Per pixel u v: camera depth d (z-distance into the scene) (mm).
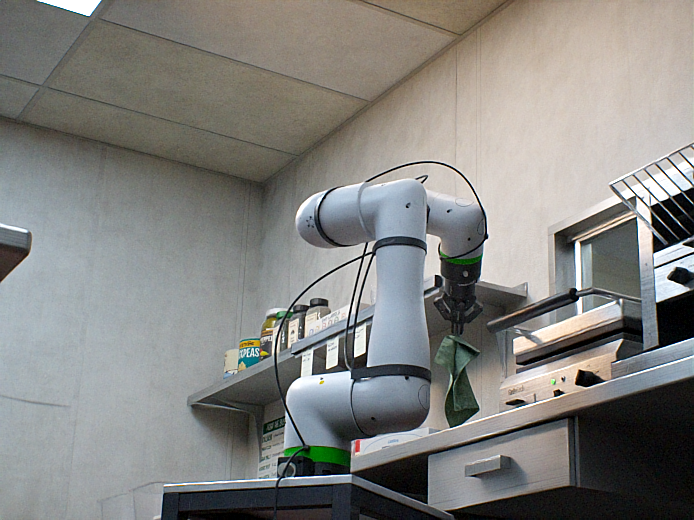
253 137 5208
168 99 4910
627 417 2288
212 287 5396
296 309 4589
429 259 4281
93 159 5281
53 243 5080
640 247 2429
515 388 2664
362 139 4913
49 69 4712
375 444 3016
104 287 5139
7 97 4944
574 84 3755
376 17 4277
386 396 2355
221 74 4701
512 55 4088
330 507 2181
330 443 2412
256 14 4286
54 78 4773
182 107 4971
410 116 4609
